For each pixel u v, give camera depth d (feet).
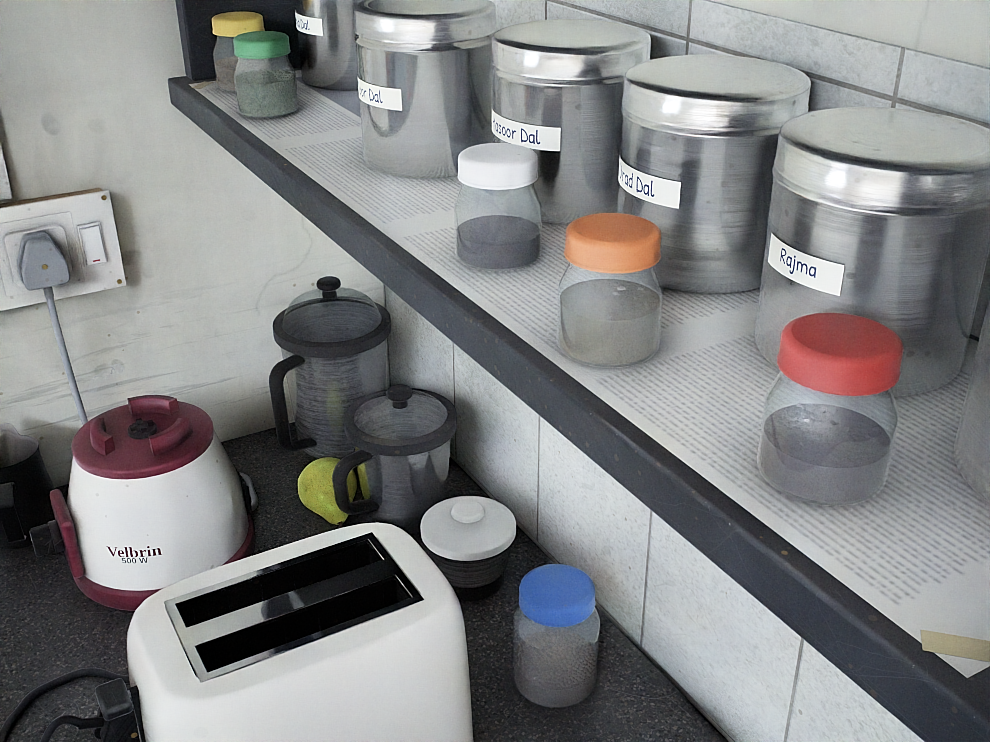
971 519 1.607
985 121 2.013
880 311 1.841
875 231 1.781
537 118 2.553
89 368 4.357
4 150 3.864
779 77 2.237
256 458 4.636
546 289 2.331
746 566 1.595
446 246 2.546
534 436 3.931
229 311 4.559
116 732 3.172
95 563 3.686
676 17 2.698
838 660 1.464
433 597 2.898
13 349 4.174
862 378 1.535
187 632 2.780
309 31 3.748
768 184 2.210
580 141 2.560
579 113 2.528
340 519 4.178
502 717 3.356
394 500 4.033
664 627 3.459
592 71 2.484
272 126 3.424
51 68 3.829
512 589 3.884
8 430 4.153
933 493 1.665
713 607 3.188
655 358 2.053
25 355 4.207
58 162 3.972
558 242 2.565
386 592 2.988
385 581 2.969
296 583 3.054
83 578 3.760
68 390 4.352
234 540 3.854
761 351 2.054
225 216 4.376
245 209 4.406
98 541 3.635
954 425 1.839
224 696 2.597
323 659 2.700
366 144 3.032
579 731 3.306
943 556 1.531
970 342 2.107
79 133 3.966
